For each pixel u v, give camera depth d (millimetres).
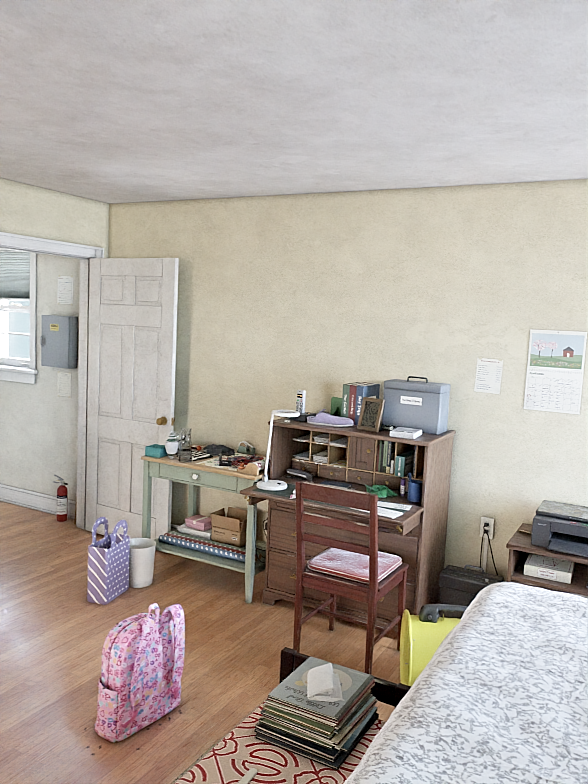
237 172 3678
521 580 3301
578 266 3492
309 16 1742
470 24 1746
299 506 3212
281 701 1891
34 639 3409
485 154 3049
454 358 3835
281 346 4373
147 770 2479
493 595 2192
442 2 1634
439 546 3781
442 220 3813
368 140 2903
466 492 3855
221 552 4138
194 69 2158
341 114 2555
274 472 3899
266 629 3632
